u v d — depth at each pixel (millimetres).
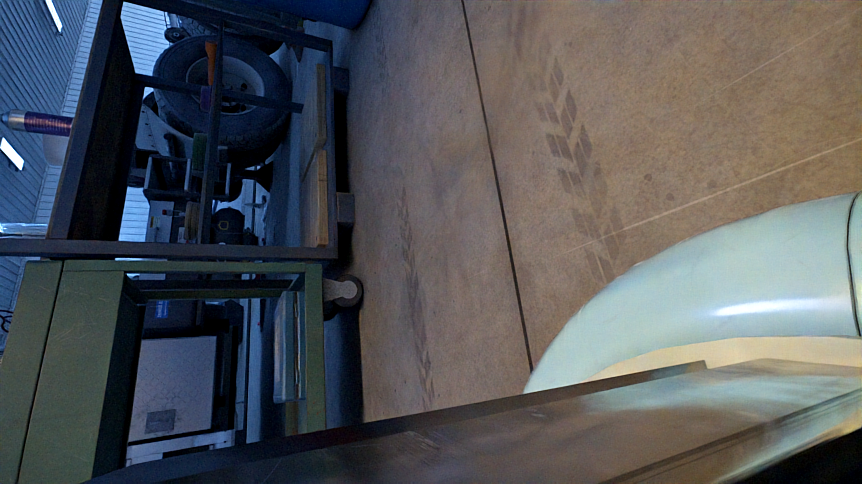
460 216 799
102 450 988
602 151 499
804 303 135
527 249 615
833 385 90
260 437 4210
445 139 875
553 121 580
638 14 463
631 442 60
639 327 190
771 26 346
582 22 540
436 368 850
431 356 873
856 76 296
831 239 135
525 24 650
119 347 1083
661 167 428
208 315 4071
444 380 817
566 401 85
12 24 9470
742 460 62
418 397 918
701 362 144
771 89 343
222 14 1499
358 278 1382
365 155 1395
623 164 471
